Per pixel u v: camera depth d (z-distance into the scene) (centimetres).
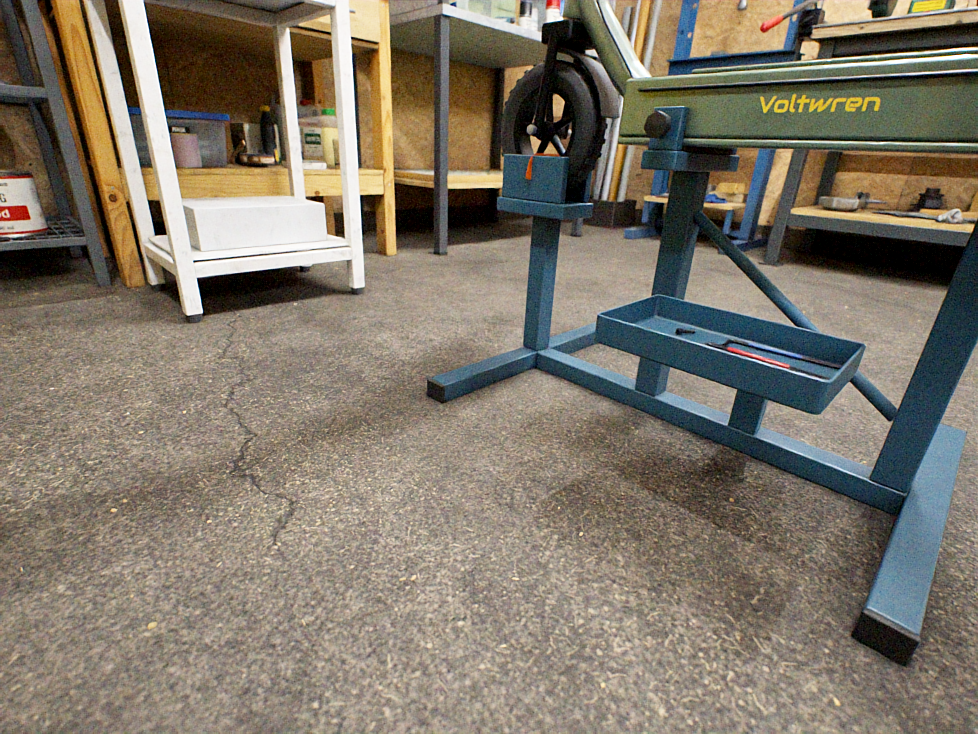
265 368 95.2
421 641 43.9
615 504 62.4
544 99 81.6
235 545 53.4
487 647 43.7
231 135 190.4
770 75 55.3
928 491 61.9
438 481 65.2
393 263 185.7
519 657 42.9
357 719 37.7
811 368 53.3
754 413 71.8
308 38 158.0
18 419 74.7
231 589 48.1
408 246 218.9
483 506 61.0
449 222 288.6
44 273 151.5
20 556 50.7
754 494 65.5
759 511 62.4
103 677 39.8
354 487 63.3
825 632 46.6
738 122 58.7
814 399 43.2
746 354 54.9
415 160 259.9
